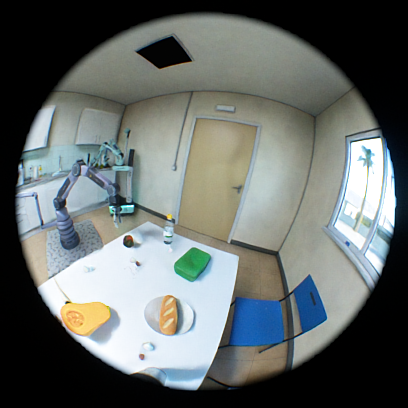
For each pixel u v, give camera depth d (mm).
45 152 641
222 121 1724
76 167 376
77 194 1483
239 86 1294
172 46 491
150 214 2574
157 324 273
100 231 1526
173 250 745
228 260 753
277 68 608
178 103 1836
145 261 590
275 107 1378
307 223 1284
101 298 270
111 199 504
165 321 267
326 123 864
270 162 1664
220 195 2040
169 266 609
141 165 2406
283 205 1744
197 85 1475
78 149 1500
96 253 484
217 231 2212
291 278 1148
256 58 575
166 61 778
